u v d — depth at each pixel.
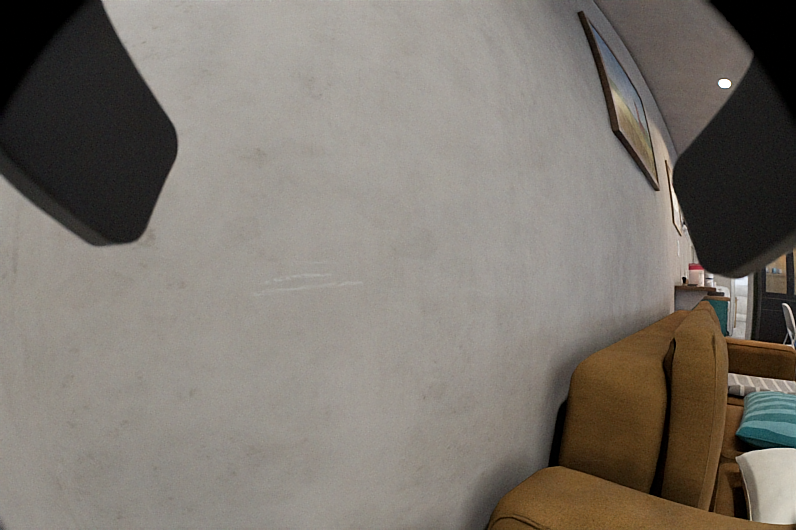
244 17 0.175
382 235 0.281
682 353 0.307
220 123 0.188
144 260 0.172
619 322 0.724
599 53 0.636
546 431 0.510
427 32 0.288
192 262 0.193
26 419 0.115
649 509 0.262
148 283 0.175
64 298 0.138
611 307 0.669
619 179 0.705
